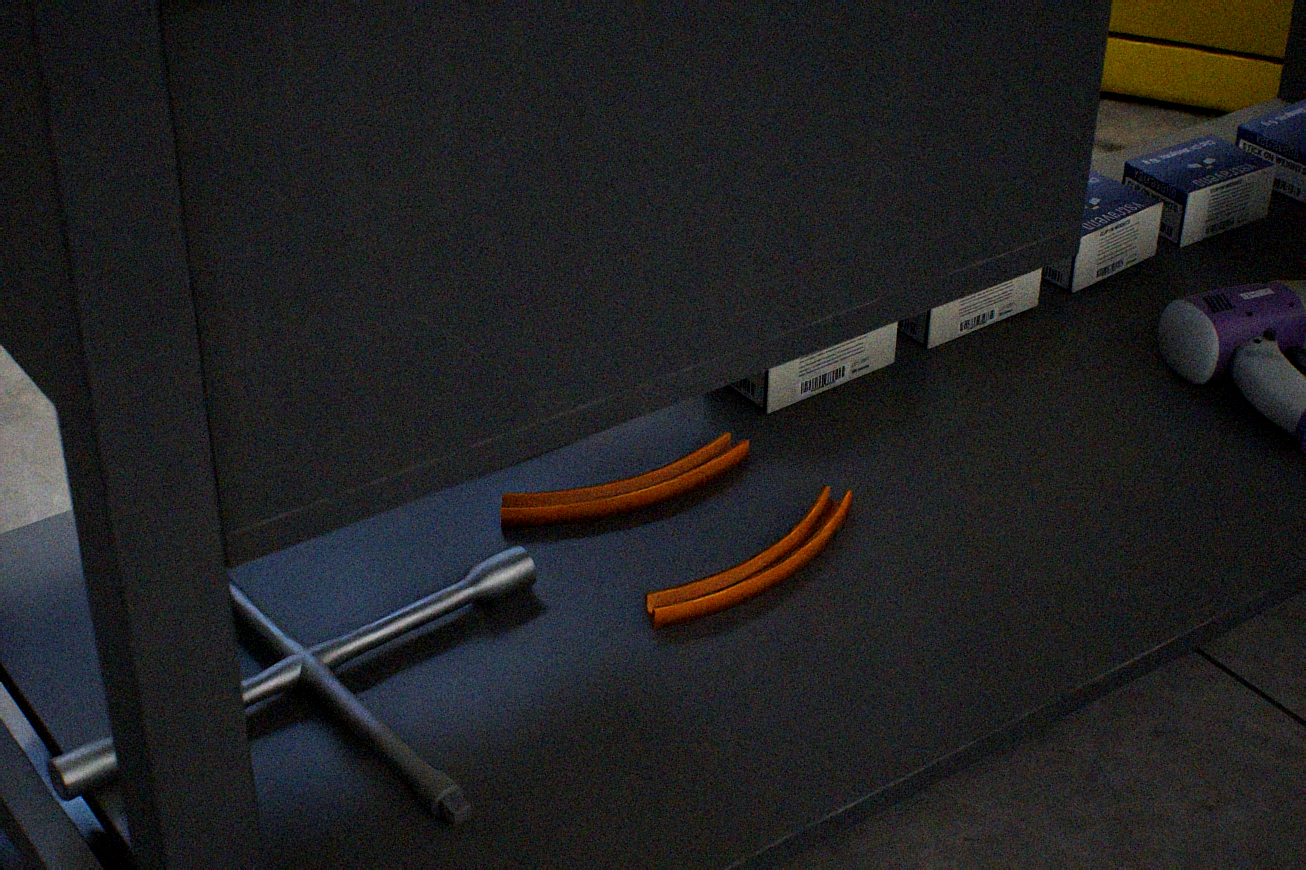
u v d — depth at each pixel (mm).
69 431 886
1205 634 1474
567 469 1620
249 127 873
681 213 1039
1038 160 1180
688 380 1097
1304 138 2015
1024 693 1401
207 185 874
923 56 1088
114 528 882
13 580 1495
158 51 793
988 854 1513
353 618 1463
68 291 824
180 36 835
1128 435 1667
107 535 888
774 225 1081
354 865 1262
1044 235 1214
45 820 1321
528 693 1397
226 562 974
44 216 819
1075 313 1829
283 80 872
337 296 940
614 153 996
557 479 1608
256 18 852
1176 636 1453
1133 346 1783
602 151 991
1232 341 1694
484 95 936
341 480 990
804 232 1096
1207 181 1925
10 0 770
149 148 809
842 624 1462
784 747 1354
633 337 1059
